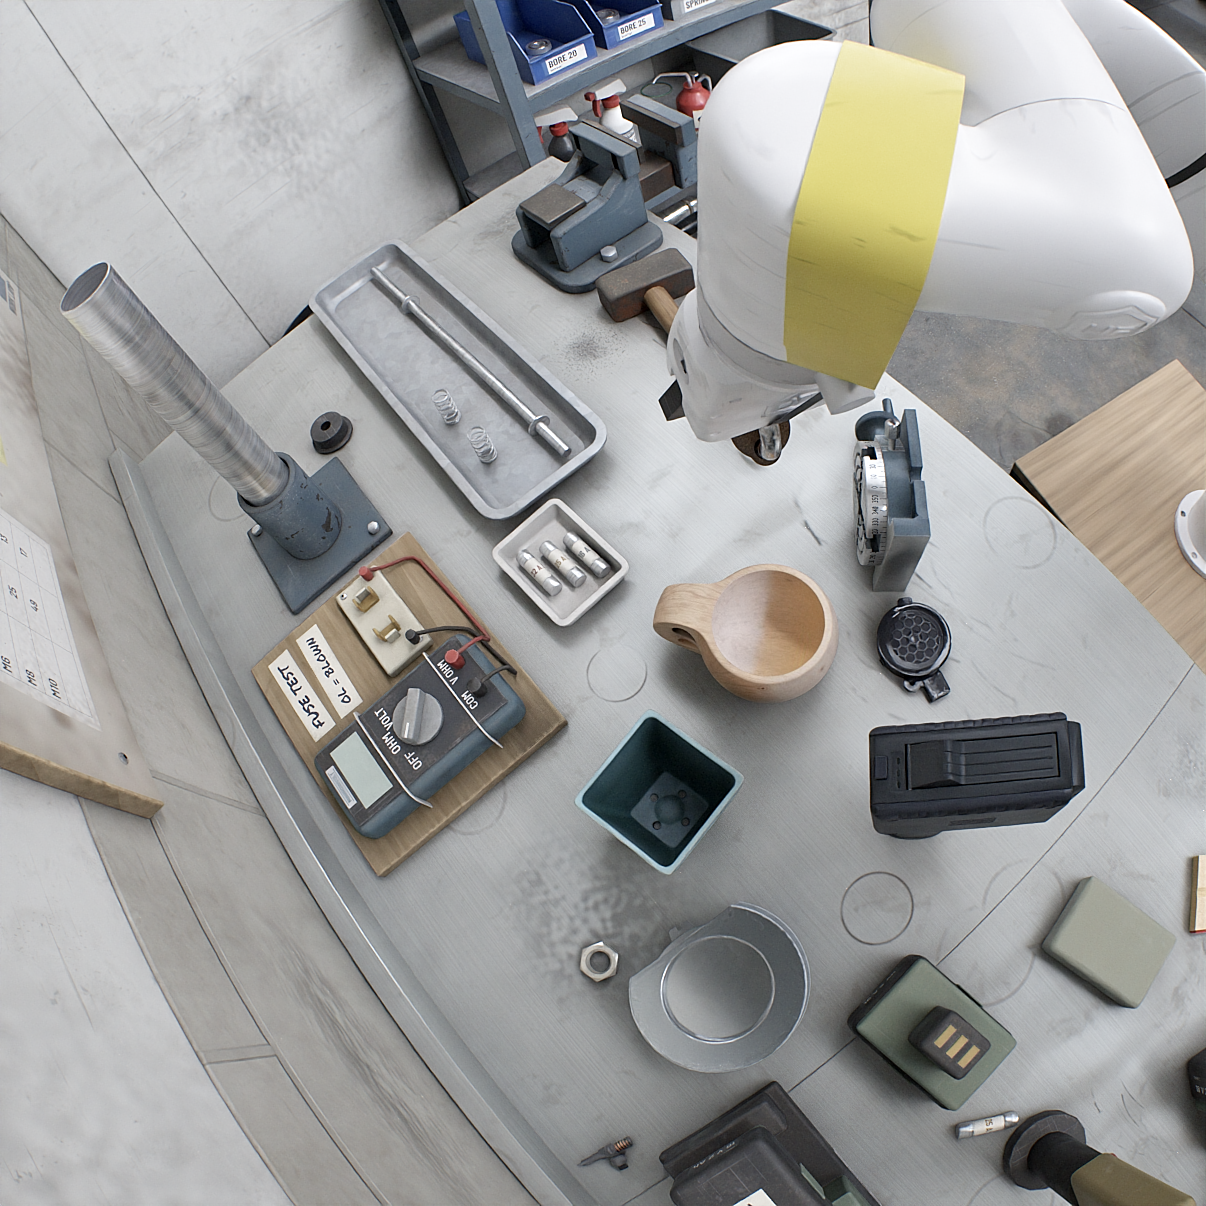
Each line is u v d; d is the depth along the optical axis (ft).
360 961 1.949
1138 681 1.963
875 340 0.709
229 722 2.287
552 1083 1.883
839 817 2.017
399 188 5.051
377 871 2.136
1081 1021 1.661
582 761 2.202
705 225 0.701
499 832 2.169
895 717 2.083
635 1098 1.833
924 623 2.116
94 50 2.800
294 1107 1.215
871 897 1.922
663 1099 1.820
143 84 3.205
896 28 0.602
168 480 2.932
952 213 0.549
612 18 3.926
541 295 2.881
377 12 3.798
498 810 2.193
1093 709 1.968
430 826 2.159
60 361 2.978
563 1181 1.696
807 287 0.645
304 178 4.498
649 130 2.661
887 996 1.659
